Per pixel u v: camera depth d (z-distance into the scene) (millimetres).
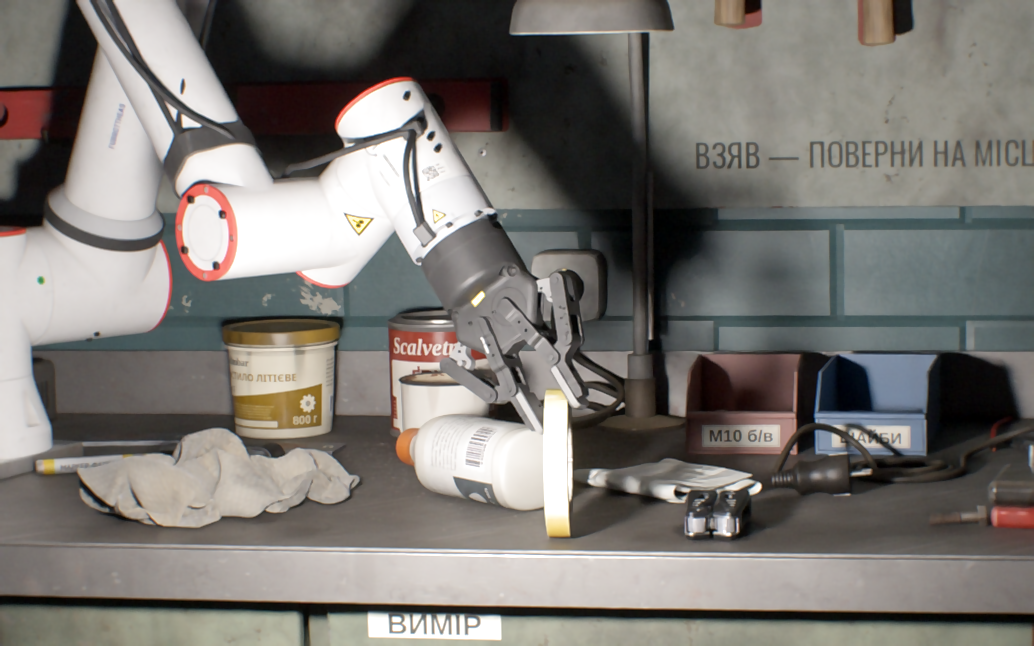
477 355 2682
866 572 2078
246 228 2180
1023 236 2721
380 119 2204
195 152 2212
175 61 2257
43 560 2195
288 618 2217
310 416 2710
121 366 2894
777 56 2709
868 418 2523
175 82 2248
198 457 2303
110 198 2567
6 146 2862
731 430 2554
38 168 2858
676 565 2103
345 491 2319
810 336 2770
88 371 2901
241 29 2802
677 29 2723
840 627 2137
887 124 2698
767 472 2453
